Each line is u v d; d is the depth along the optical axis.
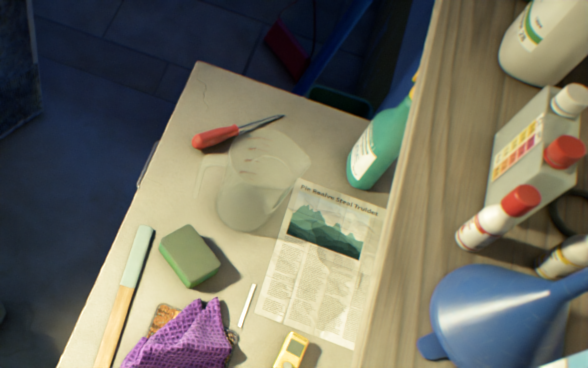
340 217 0.997
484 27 0.616
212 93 1.082
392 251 0.495
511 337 0.428
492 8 0.629
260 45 2.327
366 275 0.956
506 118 0.567
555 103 0.483
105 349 0.862
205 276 0.904
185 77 2.224
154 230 0.955
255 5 2.412
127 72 2.208
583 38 0.526
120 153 2.056
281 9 2.417
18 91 1.894
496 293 0.437
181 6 2.372
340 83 2.283
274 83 2.253
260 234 0.970
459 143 0.550
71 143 2.055
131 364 0.826
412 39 1.636
